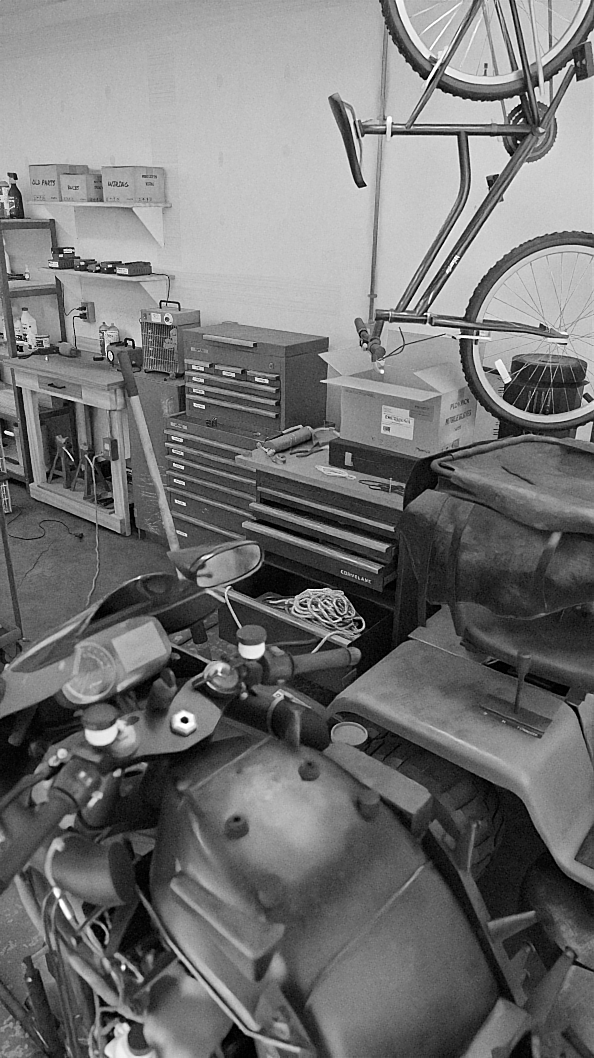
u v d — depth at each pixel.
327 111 3.177
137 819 1.265
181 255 3.954
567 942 1.716
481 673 2.031
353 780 1.140
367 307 3.354
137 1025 1.019
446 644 2.150
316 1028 0.901
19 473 4.878
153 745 1.144
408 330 3.262
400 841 1.083
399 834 1.090
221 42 3.396
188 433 3.478
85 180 3.904
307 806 1.077
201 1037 0.926
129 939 1.270
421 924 1.034
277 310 3.673
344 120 2.101
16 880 1.156
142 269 3.973
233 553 1.514
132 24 3.681
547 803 1.744
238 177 3.571
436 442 2.541
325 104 3.173
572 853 1.764
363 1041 0.919
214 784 1.085
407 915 1.026
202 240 3.833
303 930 0.942
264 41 3.259
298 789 1.097
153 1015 0.962
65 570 3.880
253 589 3.029
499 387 2.821
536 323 2.907
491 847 1.942
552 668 1.864
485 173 2.849
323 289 3.468
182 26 3.500
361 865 1.031
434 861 1.134
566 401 2.675
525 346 2.962
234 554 1.516
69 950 1.096
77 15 3.889
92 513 4.357
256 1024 0.905
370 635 2.621
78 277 4.511
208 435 3.395
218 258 3.804
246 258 3.692
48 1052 1.587
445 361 2.733
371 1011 0.940
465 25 2.028
